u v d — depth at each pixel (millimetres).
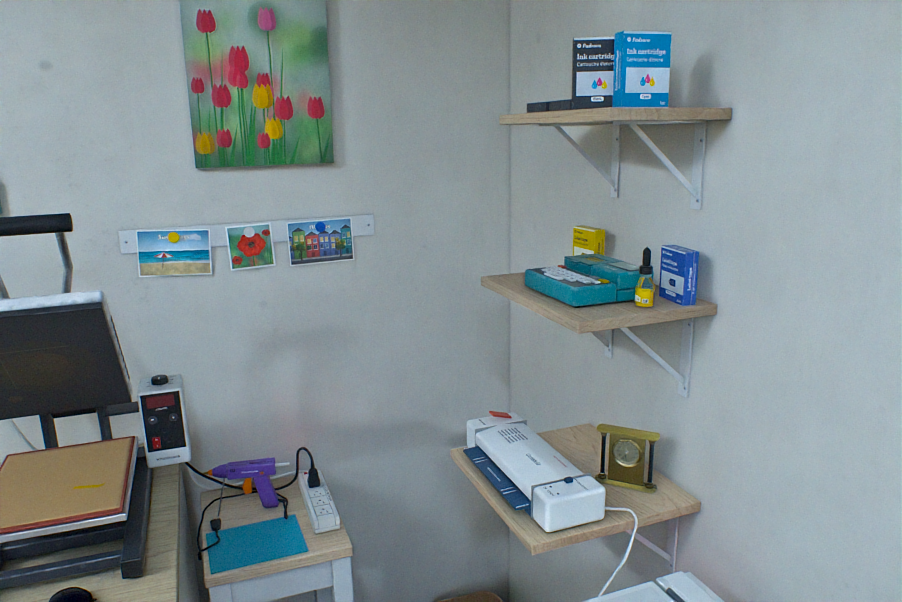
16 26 1290
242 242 1527
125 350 1496
